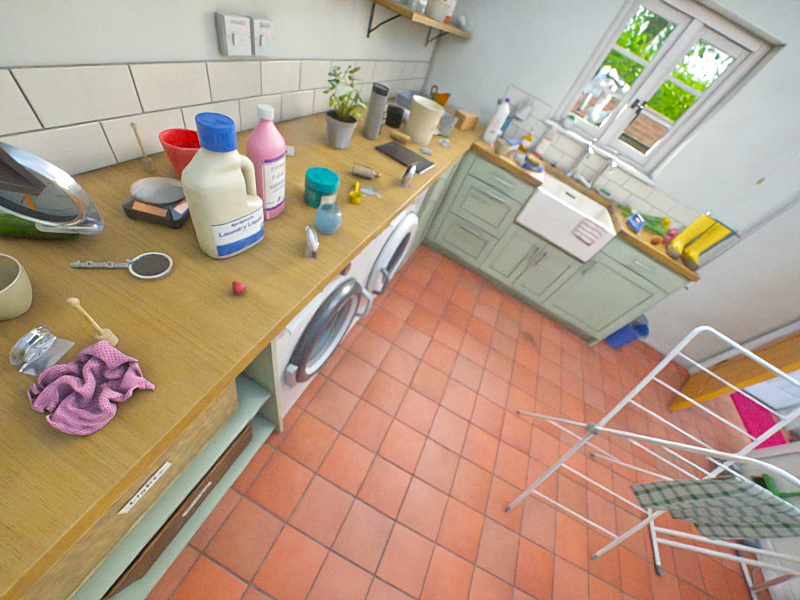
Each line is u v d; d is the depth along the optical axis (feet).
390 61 4.846
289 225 2.294
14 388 1.106
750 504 2.303
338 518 3.534
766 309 6.723
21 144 1.568
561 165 6.684
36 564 0.864
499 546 3.911
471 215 6.597
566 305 7.097
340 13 3.279
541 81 5.840
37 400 1.057
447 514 3.969
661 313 7.956
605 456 5.493
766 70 4.452
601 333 7.153
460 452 4.611
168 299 1.580
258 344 1.622
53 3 1.413
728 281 6.713
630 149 6.256
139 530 1.836
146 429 1.187
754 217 5.741
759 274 6.337
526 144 6.411
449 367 5.607
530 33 5.417
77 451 1.062
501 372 5.965
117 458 1.094
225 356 1.499
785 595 4.585
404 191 3.278
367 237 2.527
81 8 1.512
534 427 5.379
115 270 1.573
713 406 7.876
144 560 2.148
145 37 1.842
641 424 6.398
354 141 3.712
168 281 1.646
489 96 6.398
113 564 1.698
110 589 2.078
